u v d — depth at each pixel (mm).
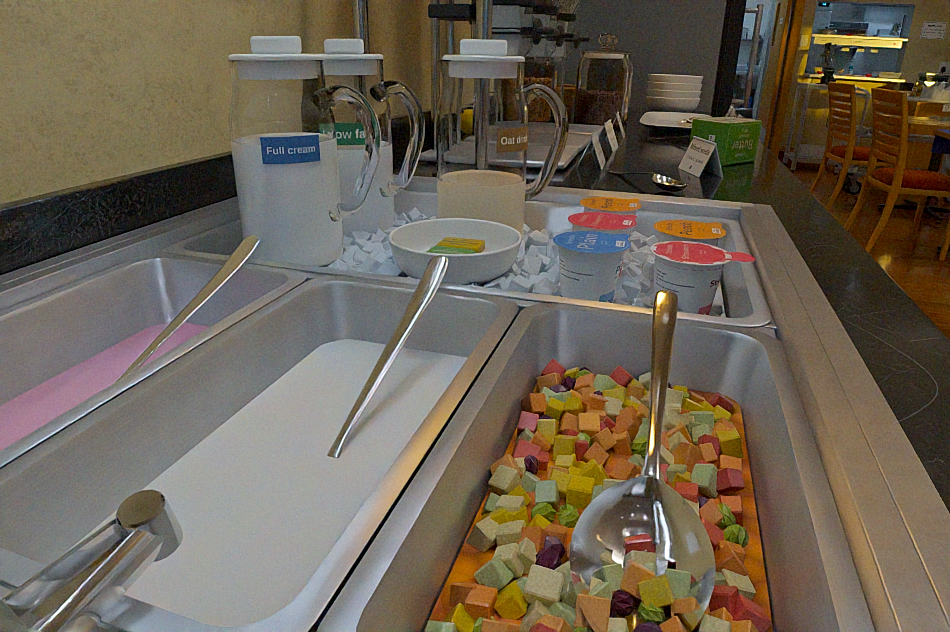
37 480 266
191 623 193
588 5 2108
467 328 467
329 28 897
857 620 197
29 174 492
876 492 240
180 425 349
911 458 261
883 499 236
